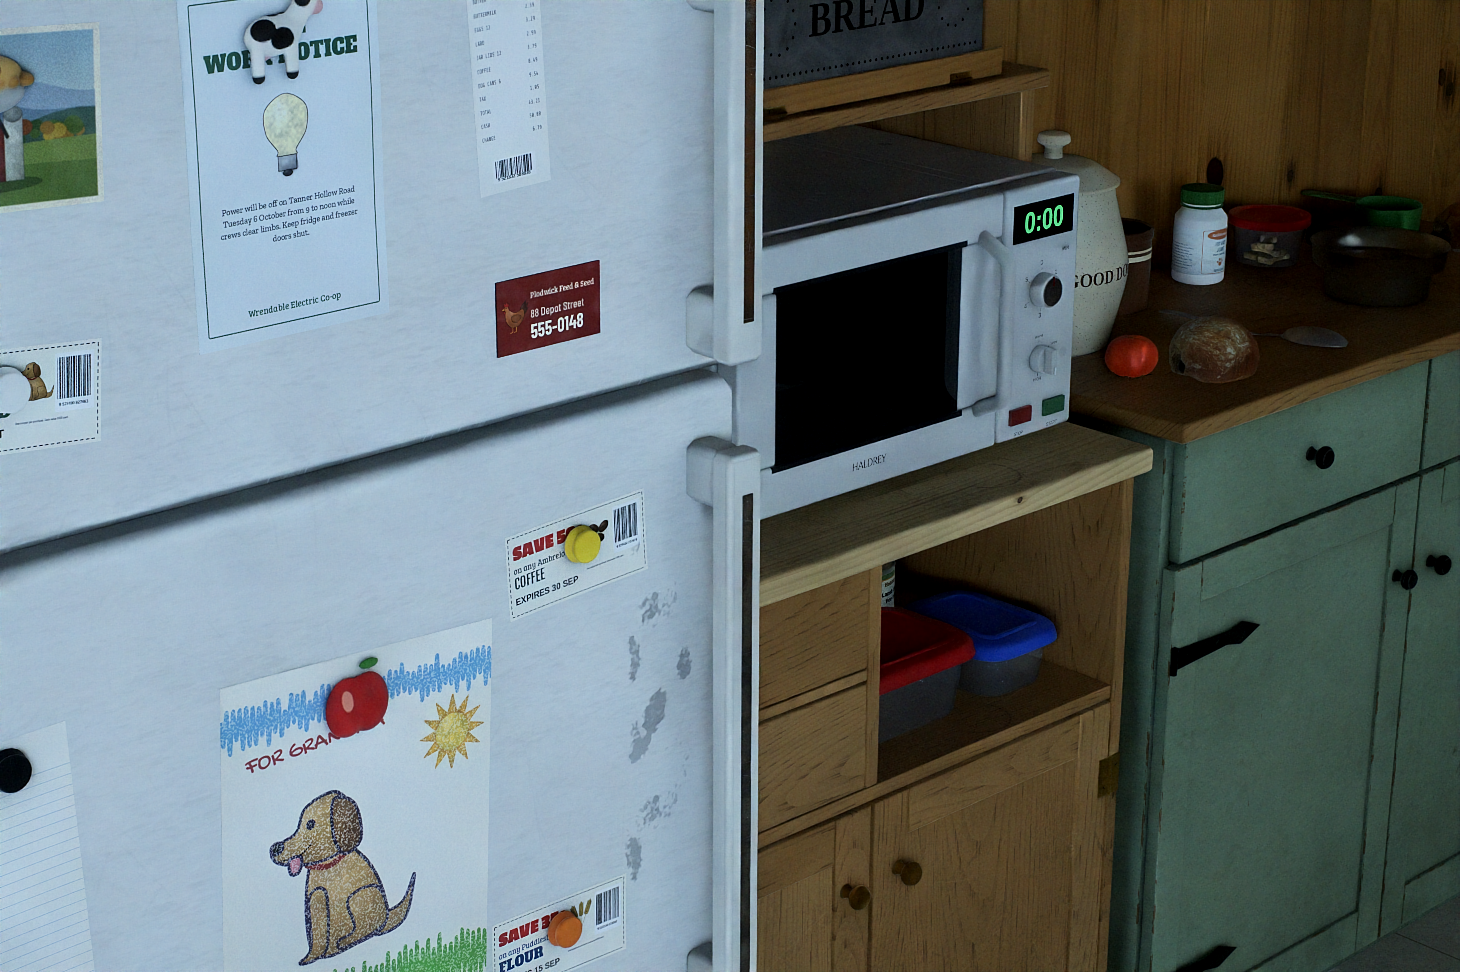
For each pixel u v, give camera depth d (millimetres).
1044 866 2907
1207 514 3006
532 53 1754
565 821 1947
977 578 3020
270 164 1636
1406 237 3448
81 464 1597
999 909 2870
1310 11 3661
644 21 1814
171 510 1684
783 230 2542
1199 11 3494
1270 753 3225
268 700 1734
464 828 1879
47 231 1544
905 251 2616
